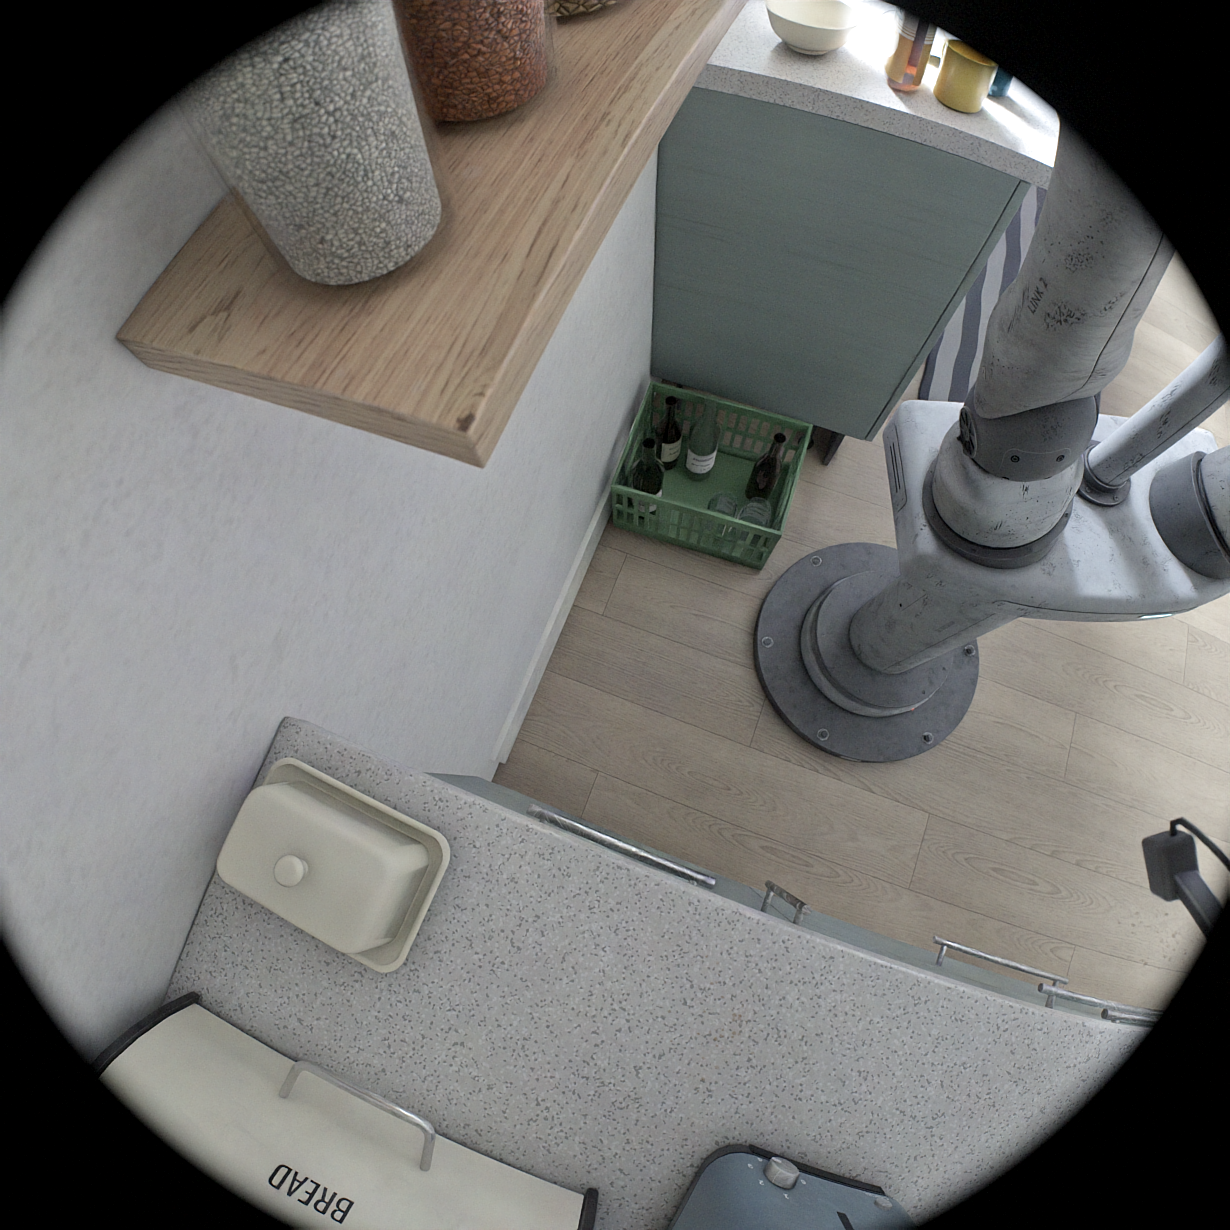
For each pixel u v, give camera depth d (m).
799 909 0.662
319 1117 0.382
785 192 0.910
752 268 1.081
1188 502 0.586
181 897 0.453
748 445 1.595
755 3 0.814
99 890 0.362
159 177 0.245
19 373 0.220
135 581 0.328
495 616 0.998
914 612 0.997
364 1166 0.356
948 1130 0.399
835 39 0.707
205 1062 0.386
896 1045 0.422
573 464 1.127
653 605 1.482
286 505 0.436
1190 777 1.287
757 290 1.125
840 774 1.348
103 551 0.301
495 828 0.485
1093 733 1.337
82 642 0.305
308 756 0.509
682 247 1.095
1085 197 0.236
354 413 0.250
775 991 0.440
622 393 1.295
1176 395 0.490
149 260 0.263
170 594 0.358
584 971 0.451
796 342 1.212
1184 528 0.595
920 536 0.647
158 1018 0.402
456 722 0.996
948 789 1.324
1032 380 0.381
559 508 1.139
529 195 0.267
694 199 0.986
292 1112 0.377
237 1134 0.341
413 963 0.458
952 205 0.813
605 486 1.455
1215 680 1.349
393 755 0.791
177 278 0.268
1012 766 1.329
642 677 1.433
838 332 1.143
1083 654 1.392
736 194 0.947
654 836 1.331
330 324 0.251
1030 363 0.372
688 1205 0.369
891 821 1.312
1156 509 0.625
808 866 1.297
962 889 1.261
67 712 0.307
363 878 0.413
